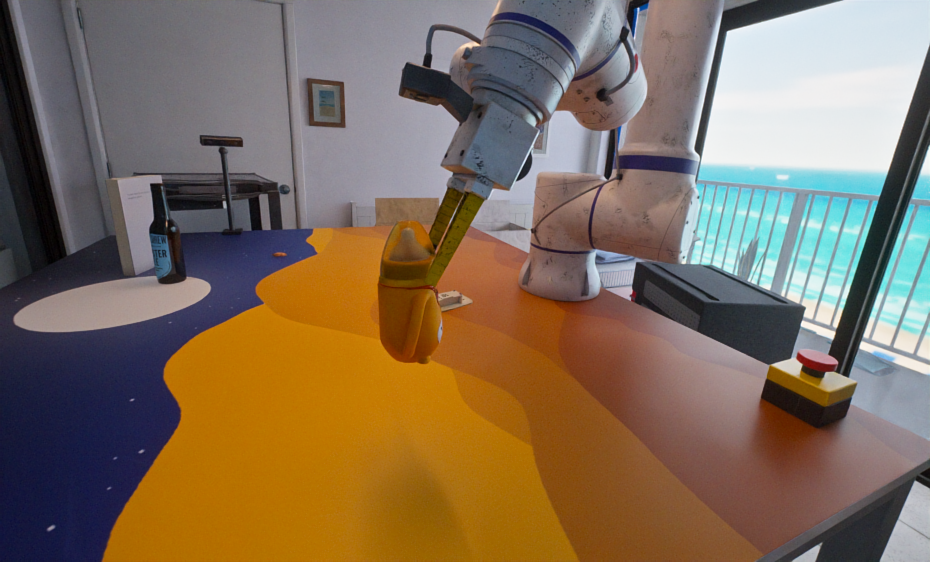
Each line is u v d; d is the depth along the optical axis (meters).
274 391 0.512
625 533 0.339
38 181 1.956
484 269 1.089
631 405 0.516
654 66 0.722
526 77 0.339
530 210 3.169
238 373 0.548
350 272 1.011
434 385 0.540
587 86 0.431
